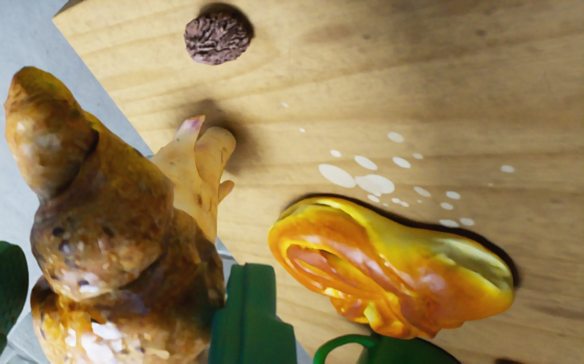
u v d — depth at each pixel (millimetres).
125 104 463
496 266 310
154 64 392
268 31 299
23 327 1266
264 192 428
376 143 311
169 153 366
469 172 285
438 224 329
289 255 392
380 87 280
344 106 305
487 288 308
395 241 335
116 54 414
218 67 349
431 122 276
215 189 365
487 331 380
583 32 202
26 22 1276
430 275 318
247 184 435
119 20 379
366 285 356
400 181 322
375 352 459
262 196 435
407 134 292
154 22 356
